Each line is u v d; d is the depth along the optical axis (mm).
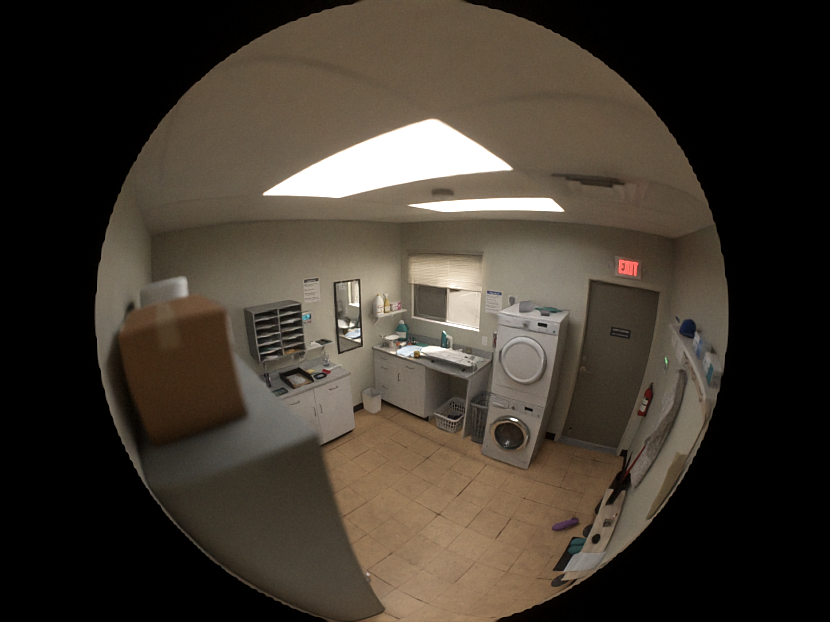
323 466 516
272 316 2523
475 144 765
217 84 220
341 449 3062
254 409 549
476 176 1184
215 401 453
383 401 4226
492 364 3500
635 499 1104
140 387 298
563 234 2632
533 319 2353
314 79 347
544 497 2136
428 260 3933
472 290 3438
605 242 2333
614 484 1577
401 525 1987
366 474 2668
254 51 169
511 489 2347
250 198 1355
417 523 2012
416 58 309
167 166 475
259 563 355
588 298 2608
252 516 374
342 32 204
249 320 2427
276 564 397
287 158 808
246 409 517
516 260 3058
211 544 257
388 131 671
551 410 2837
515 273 3098
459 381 3883
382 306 3823
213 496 312
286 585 400
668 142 258
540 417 2424
